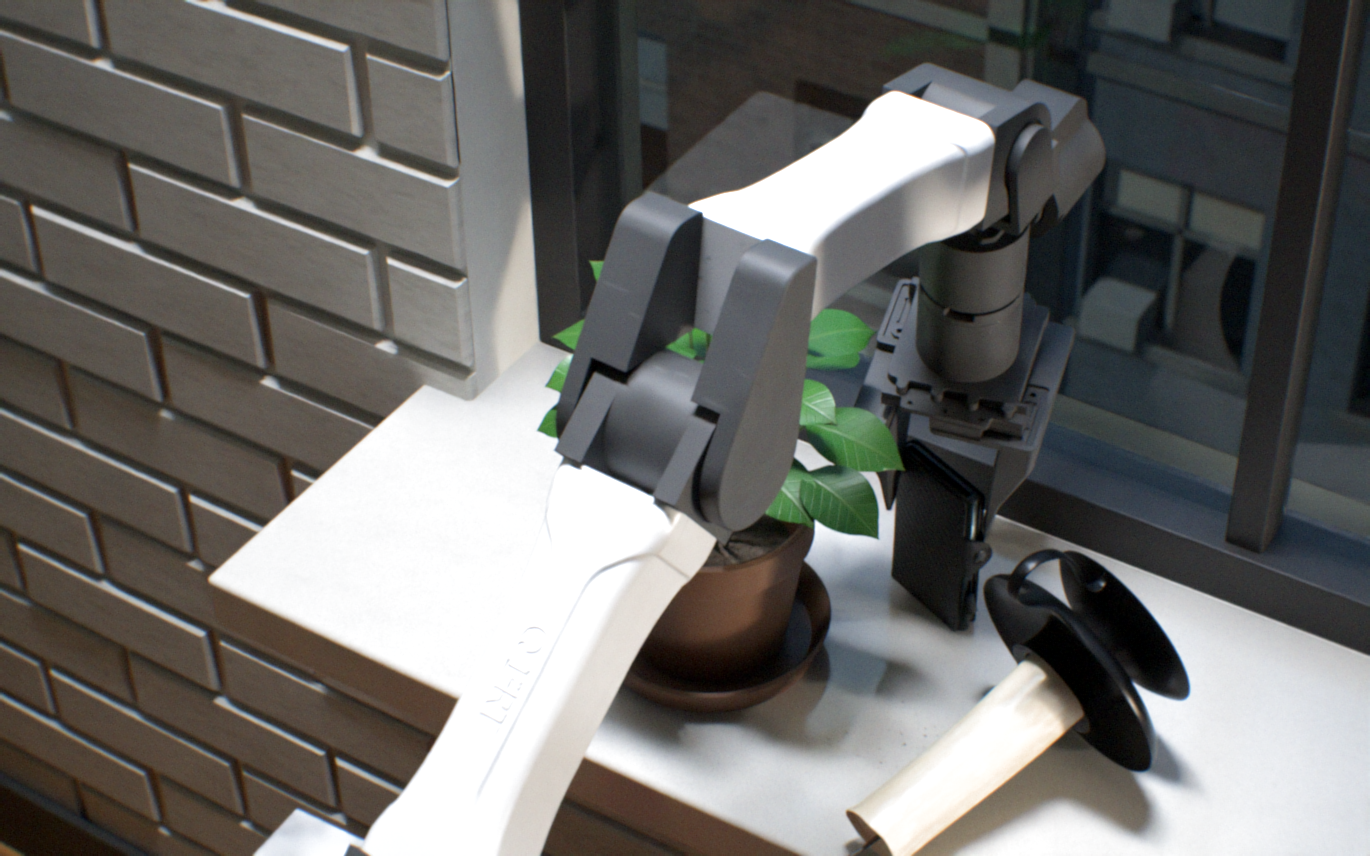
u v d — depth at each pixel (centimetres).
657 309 109.0
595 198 160.3
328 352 167.4
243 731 202.2
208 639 197.7
